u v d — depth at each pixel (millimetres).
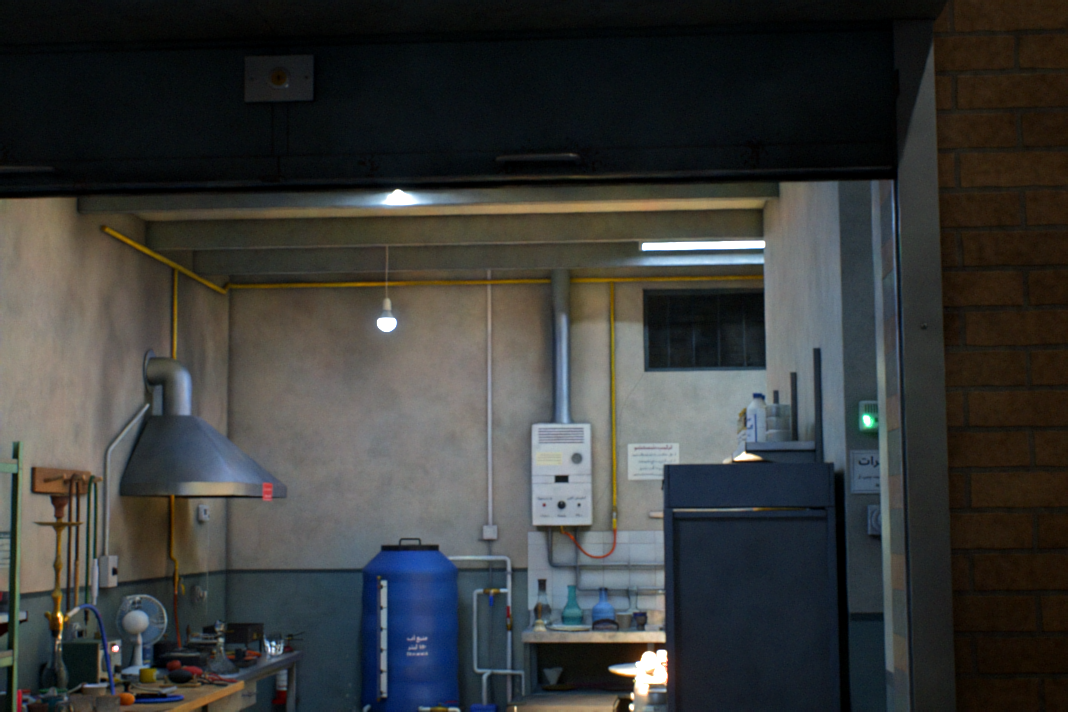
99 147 2864
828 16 2748
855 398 4810
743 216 8063
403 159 2817
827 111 2783
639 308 9710
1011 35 2824
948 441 2759
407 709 8984
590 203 7170
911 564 2674
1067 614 2716
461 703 9539
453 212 8103
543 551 9593
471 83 2831
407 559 9130
